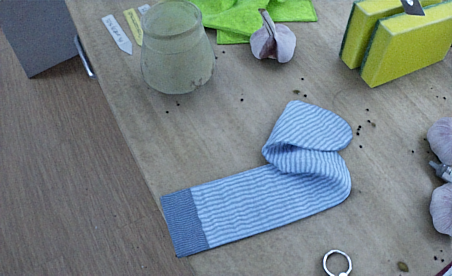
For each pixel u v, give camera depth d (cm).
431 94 45.2
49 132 152.0
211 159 40.6
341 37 50.6
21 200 135.3
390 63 42.6
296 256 34.9
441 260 34.0
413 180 38.8
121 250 125.7
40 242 126.6
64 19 156.1
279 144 40.9
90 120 154.8
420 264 33.9
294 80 46.3
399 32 38.2
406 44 40.7
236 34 49.9
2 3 132.7
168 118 43.5
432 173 39.2
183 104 44.6
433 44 43.5
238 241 35.9
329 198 37.4
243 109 44.1
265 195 37.7
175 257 124.5
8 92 164.7
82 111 157.4
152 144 41.7
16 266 121.4
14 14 139.6
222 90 45.6
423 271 33.5
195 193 38.0
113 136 150.4
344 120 42.4
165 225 130.6
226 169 40.0
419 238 35.3
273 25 44.4
